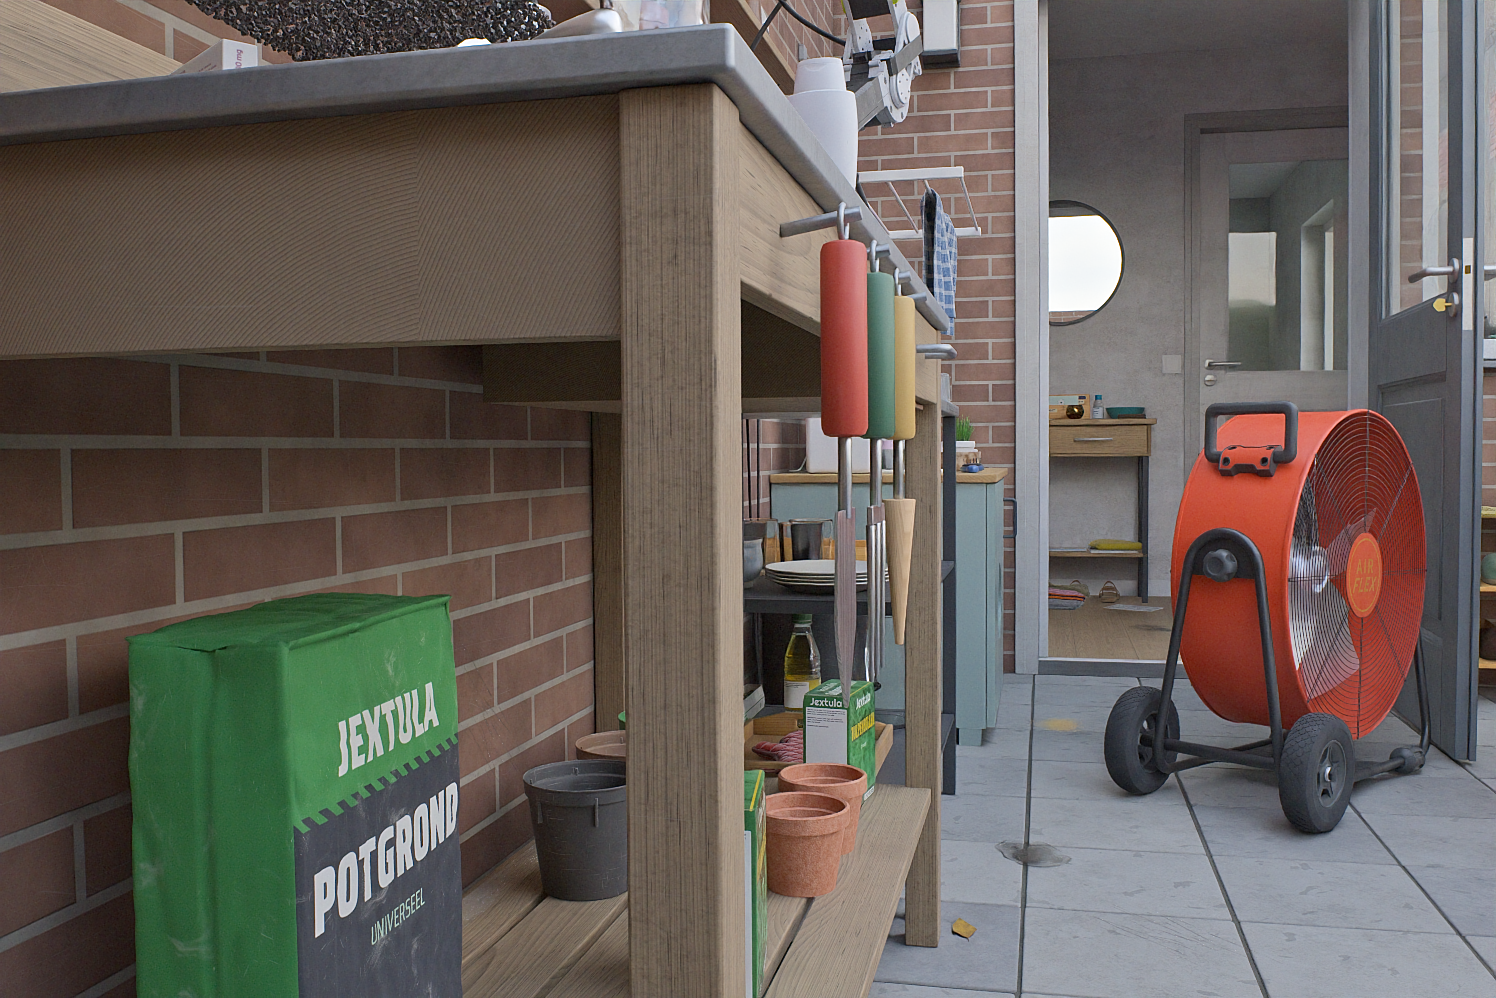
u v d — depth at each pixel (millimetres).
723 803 552
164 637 718
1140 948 1684
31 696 789
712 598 546
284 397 1059
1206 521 2353
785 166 704
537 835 1285
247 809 696
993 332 3742
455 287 577
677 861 555
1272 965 1621
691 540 548
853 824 1417
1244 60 5500
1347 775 2211
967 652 2845
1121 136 5632
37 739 794
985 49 3713
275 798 695
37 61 730
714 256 541
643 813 558
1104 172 5655
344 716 751
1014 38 3682
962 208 3748
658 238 546
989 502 2823
